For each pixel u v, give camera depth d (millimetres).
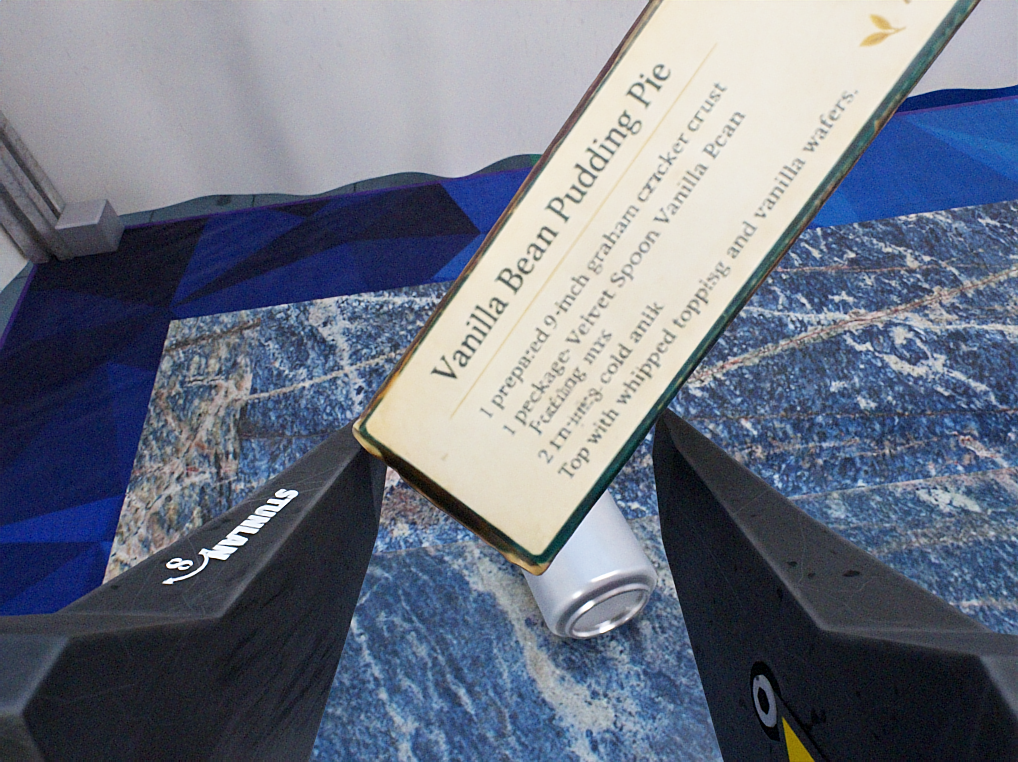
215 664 72
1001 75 707
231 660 76
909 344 537
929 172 651
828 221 626
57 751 51
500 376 99
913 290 568
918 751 58
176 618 70
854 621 72
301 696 95
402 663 432
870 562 82
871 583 78
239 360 596
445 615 447
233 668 76
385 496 503
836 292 575
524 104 690
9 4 575
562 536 99
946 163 656
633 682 412
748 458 492
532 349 98
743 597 89
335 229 688
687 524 107
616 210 96
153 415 570
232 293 648
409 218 687
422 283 631
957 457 477
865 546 447
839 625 72
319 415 553
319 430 544
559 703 409
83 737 54
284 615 87
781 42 93
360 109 674
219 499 516
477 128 689
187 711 68
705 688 104
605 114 96
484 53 641
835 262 595
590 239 97
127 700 59
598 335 97
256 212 717
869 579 79
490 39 635
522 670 423
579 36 633
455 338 99
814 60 93
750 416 513
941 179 644
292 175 709
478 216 678
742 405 519
